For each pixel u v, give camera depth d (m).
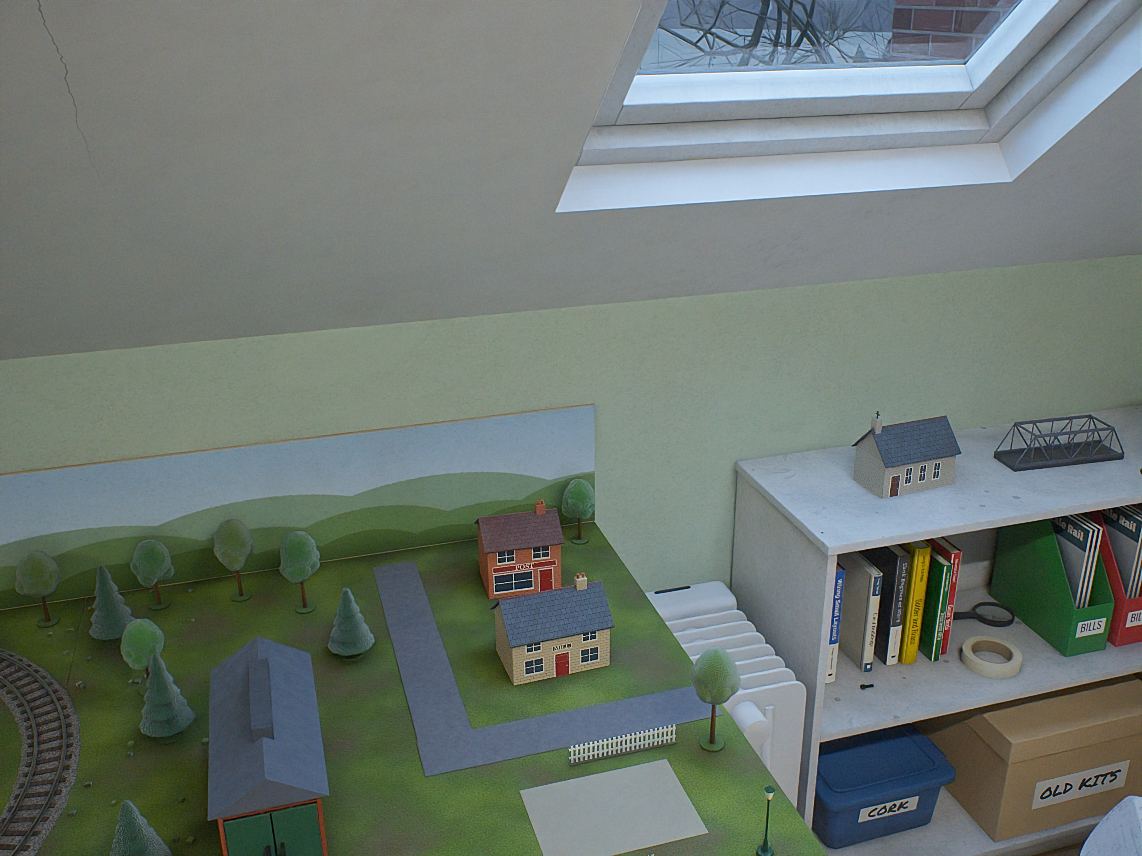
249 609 1.777
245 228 1.427
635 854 1.271
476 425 1.913
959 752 2.326
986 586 2.432
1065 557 2.171
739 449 2.126
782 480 2.034
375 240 1.530
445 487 1.939
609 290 1.872
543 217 1.564
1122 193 1.908
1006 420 2.301
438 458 1.914
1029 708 2.240
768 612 2.068
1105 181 1.842
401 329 1.834
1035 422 2.110
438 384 1.890
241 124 1.207
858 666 2.144
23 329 1.579
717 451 2.112
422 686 1.576
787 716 1.888
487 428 1.921
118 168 1.242
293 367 1.803
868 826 2.225
